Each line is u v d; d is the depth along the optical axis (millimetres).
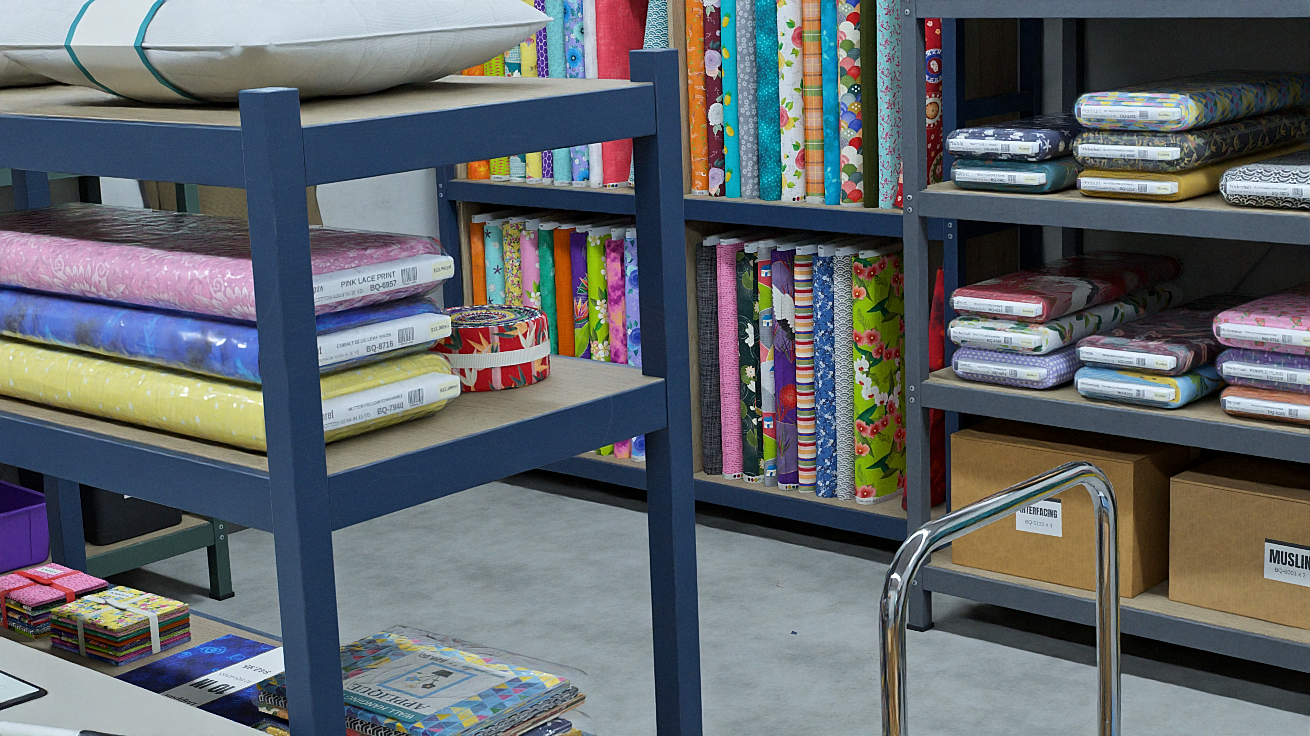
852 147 4452
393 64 1844
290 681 1713
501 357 1966
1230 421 3612
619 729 3678
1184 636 3726
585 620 4269
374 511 1731
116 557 4274
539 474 5440
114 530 4316
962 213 3879
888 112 4385
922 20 3886
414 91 1944
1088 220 3702
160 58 1774
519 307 2064
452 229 5298
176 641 2539
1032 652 3984
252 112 1608
